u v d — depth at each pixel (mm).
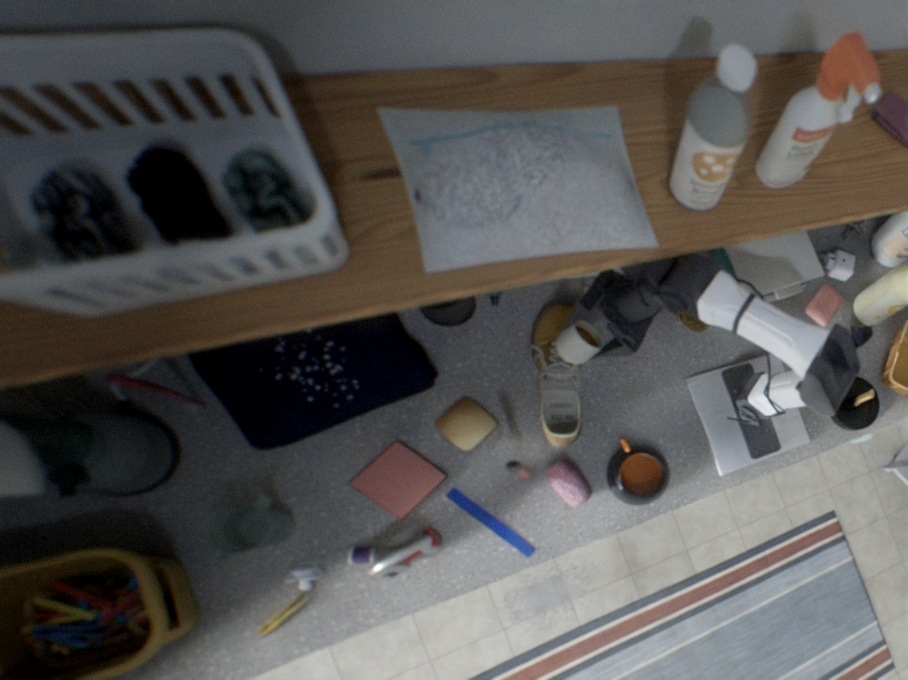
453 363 1000
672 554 1972
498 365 1028
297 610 875
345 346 904
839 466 2277
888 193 902
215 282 530
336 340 902
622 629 1875
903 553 2348
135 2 490
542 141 660
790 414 1235
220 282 534
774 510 2143
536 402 1046
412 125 630
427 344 987
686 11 715
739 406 1093
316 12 552
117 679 789
